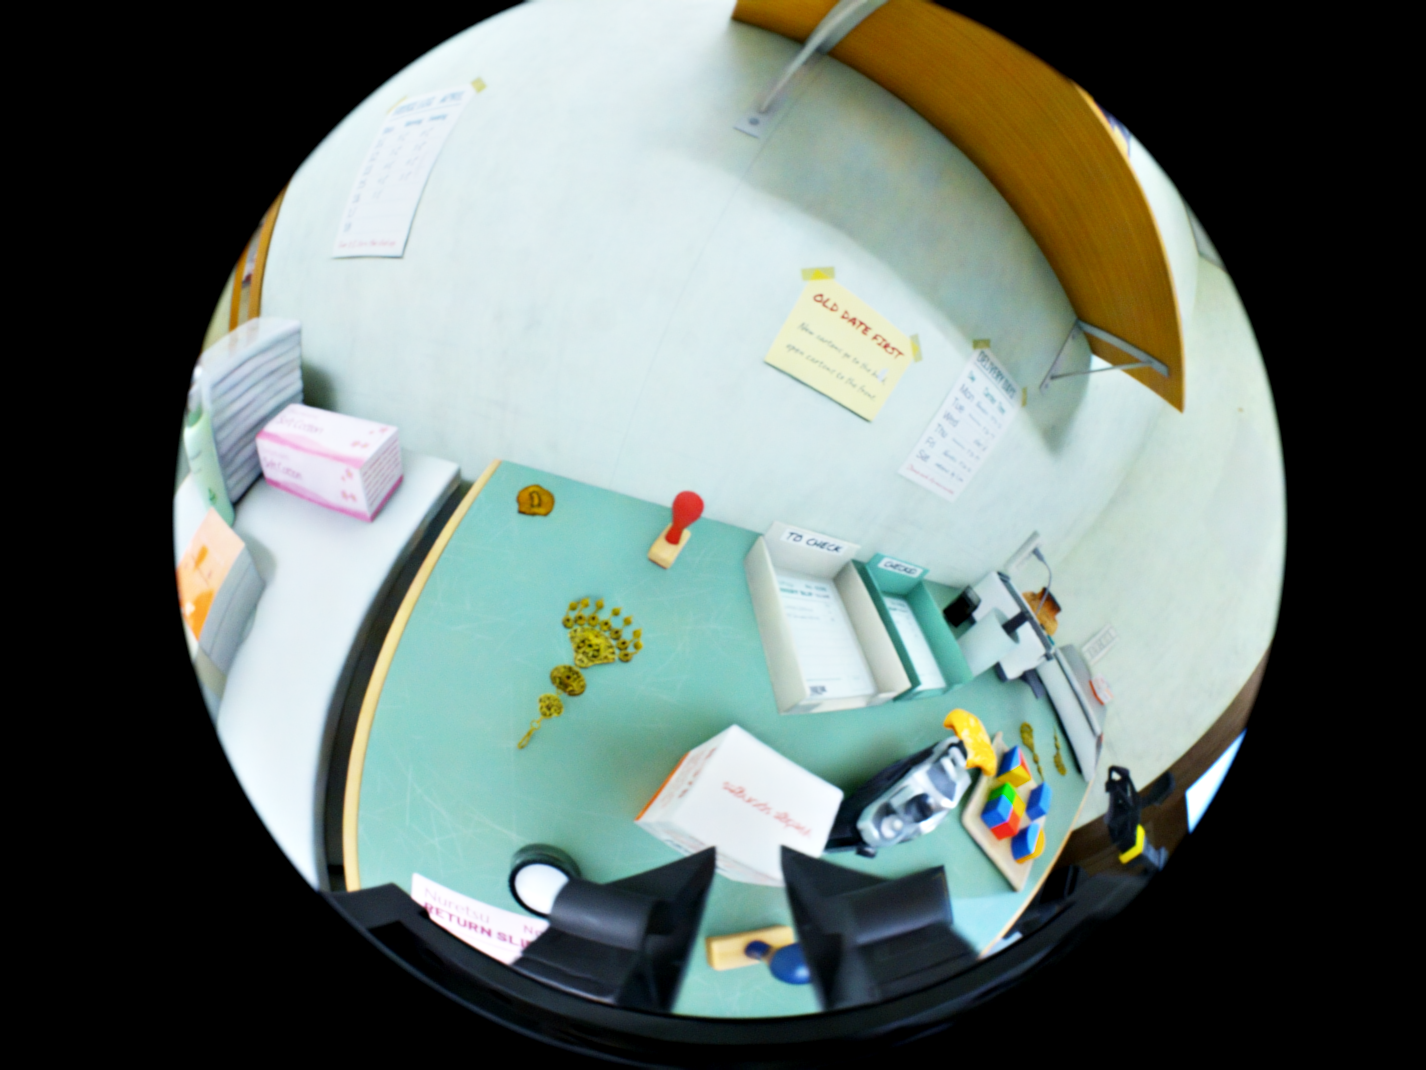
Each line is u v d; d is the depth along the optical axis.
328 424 0.144
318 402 0.199
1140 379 0.208
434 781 0.098
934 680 0.350
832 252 0.241
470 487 0.343
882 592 0.455
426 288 0.189
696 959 0.073
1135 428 0.413
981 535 0.541
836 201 0.207
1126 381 0.328
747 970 0.069
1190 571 0.266
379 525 0.183
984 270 0.243
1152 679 0.306
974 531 0.528
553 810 0.126
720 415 0.341
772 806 0.121
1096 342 0.262
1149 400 0.357
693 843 0.108
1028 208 0.156
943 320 0.287
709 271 0.247
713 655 0.266
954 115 0.095
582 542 0.292
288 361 0.096
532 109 0.098
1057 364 0.315
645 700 0.210
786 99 0.129
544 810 0.123
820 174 0.188
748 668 0.270
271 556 0.085
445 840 0.075
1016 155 0.094
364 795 0.059
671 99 0.125
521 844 0.100
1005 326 0.287
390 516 0.195
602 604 0.247
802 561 0.388
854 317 0.284
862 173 0.185
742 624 0.306
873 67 0.078
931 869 0.142
